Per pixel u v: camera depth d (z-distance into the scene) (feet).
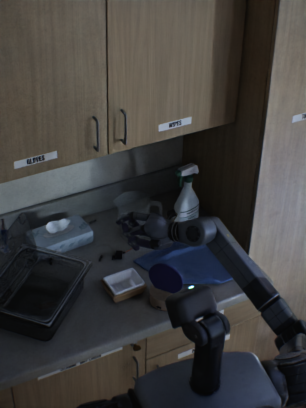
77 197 8.879
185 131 7.741
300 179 8.279
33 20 6.229
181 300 4.851
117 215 9.106
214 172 8.769
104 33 6.635
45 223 8.859
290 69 7.286
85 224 8.675
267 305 6.856
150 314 7.753
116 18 6.608
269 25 6.996
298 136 7.875
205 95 7.603
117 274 8.013
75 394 7.812
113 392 8.110
